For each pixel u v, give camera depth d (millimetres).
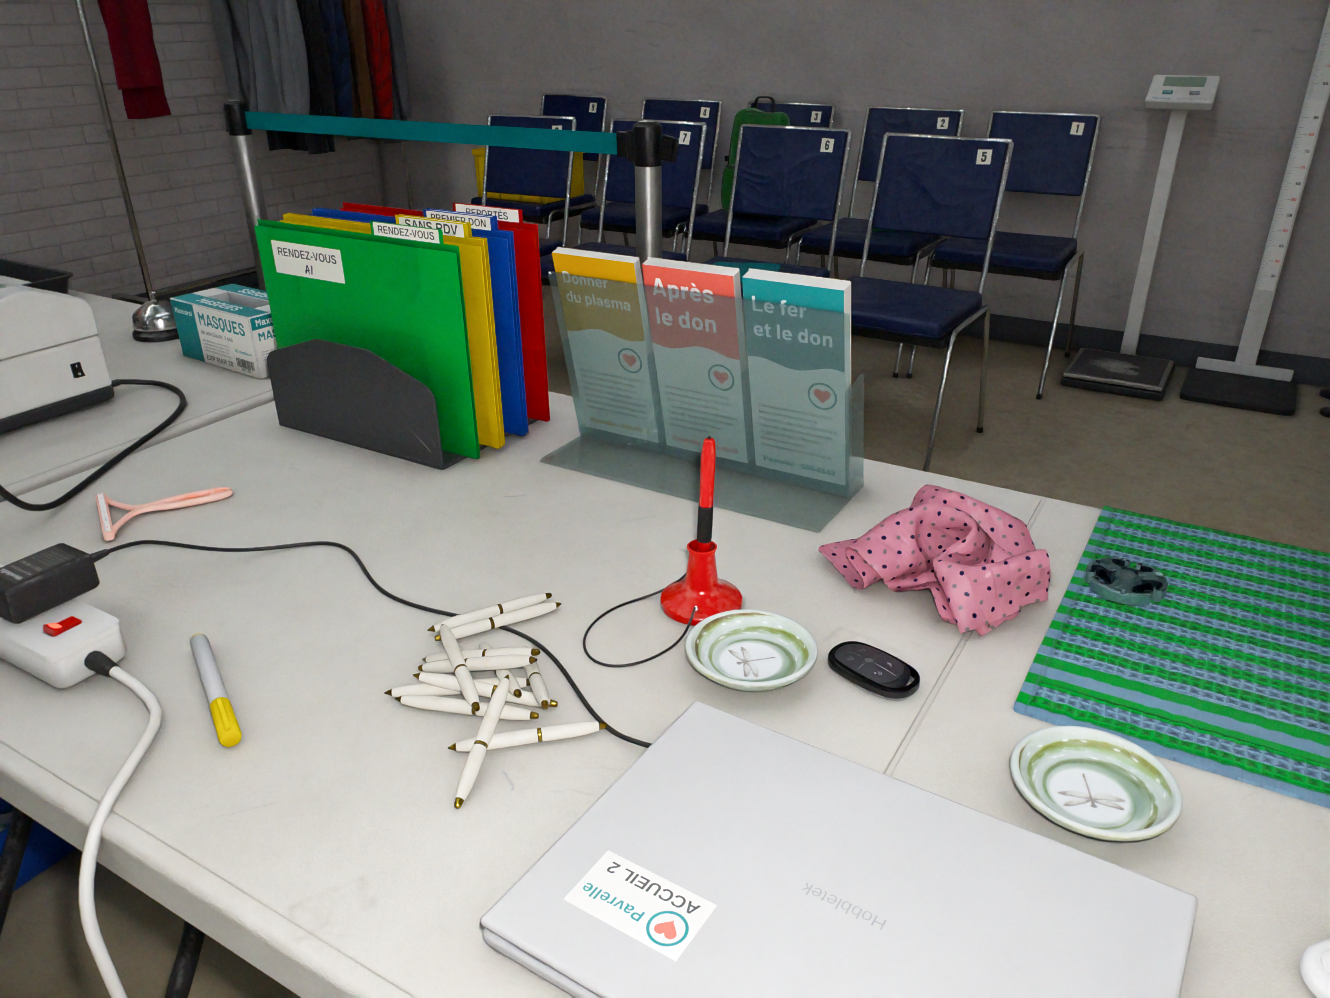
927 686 707
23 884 1486
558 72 4497
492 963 502
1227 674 712
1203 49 3224
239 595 825
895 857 537
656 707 687
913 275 3443
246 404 1243
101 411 1215
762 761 606
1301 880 547
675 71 4202
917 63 3692
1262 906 531
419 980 494
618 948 486
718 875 526
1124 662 726
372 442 1092
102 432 1153
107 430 1159
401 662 738
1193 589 817
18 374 1141
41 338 1154
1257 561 858
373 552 890
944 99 3692
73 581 750
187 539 914
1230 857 562
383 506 973
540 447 1104
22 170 3780
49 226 3910
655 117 4225
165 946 1386
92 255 4079
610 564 867
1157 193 3361
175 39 4174
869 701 692
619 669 728
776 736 627
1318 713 672
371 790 616
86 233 4039
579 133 2351
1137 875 524
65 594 747
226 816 596
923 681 712
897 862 534
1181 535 901
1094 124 3417
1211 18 3181
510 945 499
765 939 490
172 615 798
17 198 3787
